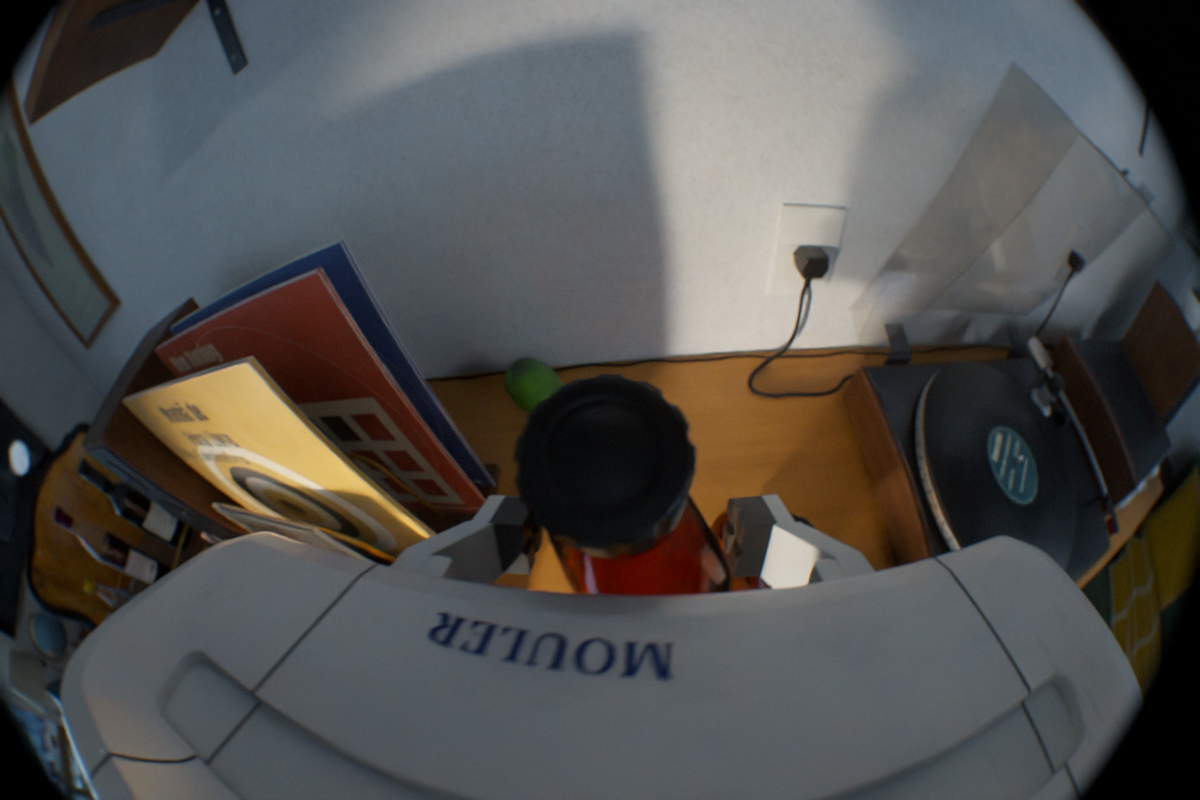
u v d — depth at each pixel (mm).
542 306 462
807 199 308
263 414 162
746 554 85
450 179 326
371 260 405
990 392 258
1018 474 195
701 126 269
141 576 317
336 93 234
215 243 352
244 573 53
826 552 65
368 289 222
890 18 124
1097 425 149
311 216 346
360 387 245
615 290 435
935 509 226
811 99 223
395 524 269
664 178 318
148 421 204
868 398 339
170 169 238
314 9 154
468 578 87
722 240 366
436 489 366
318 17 163
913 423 294
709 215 344
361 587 55
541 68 237
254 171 282
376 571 61
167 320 287
